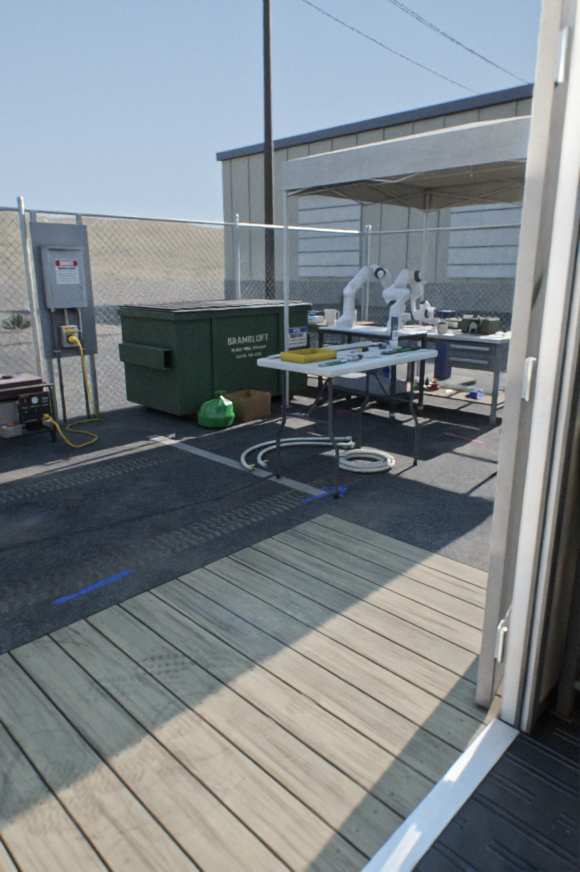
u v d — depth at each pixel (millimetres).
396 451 4426
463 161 4120
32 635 2199
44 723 1771
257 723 1769
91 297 5303
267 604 2400
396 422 5269
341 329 5523
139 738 1713
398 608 2369
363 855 1378
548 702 1836
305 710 1820
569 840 1403
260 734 1727
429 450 4448
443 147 4203
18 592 2494
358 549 2871
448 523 3163
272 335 5799
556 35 1330
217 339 5289
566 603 1792
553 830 1428
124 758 1643
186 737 1716
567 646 1737
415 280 5355
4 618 2308
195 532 3063
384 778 1576
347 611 2349
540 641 1643
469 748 1668
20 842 1402
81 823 1450
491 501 3463
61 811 1482
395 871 1327
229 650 2109
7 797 1522
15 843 1399
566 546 1687
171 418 5436
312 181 5092
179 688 1918
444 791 1530
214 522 3184
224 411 5035
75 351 5288
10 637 2188
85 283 5239
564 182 1377
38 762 1630
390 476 3888
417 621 2280
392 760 1634
